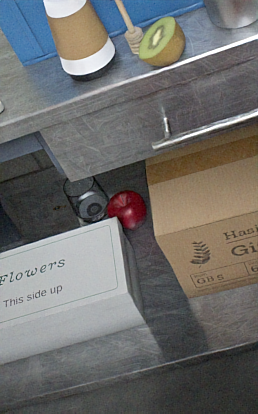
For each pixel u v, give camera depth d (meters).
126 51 0.915
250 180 1.298
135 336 1.413
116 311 1.390
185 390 1.503
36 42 0.943
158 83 0.881
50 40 0.945
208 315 1.384
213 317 1.377
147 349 1.384
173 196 1.340
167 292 1.451
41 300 1.410
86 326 1.416
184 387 1.508
